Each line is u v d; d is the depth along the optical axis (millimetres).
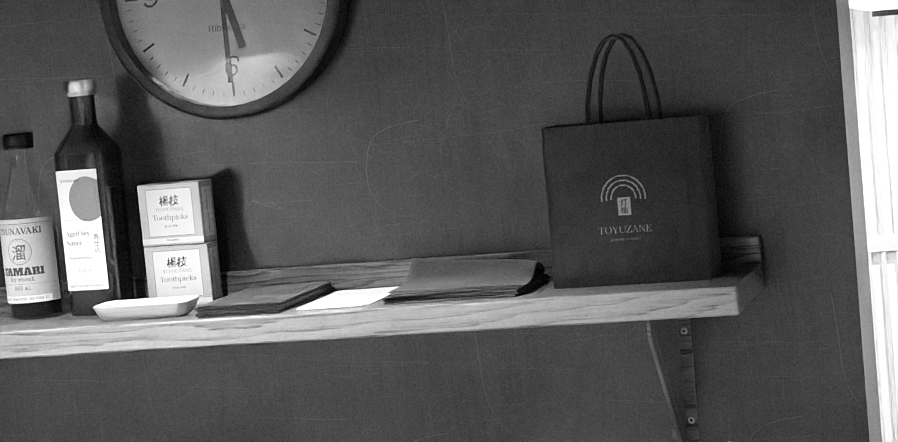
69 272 2649
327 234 2681
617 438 2628
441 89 2628
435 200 2646
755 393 2584
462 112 2626
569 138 2463
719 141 2560
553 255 2483
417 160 2645
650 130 2438
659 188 2441
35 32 2738
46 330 2550
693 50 2555
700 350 2593
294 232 2691
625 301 2390
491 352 2651
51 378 2786
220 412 2740
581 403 2633
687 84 2561
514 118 2612
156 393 2756
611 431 2629
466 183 2635
